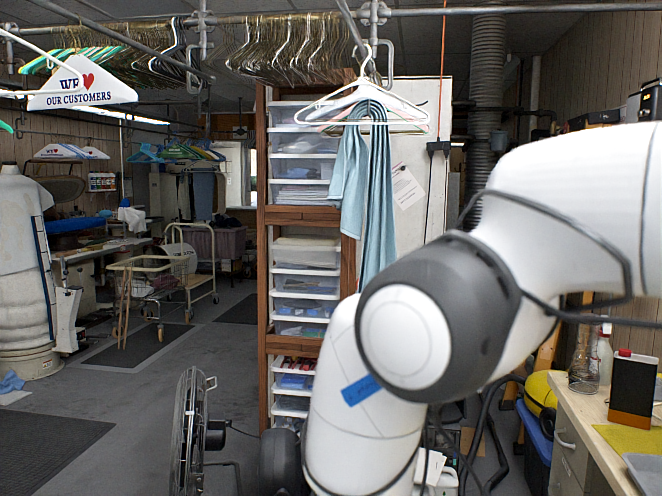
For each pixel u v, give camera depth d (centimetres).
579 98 306.1
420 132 191.9
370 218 181.5
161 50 190.2
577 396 154.9
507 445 274.0
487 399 257.6
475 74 287.5
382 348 32.1
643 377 132.3
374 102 175.2
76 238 466.3
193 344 430.2
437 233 241.8
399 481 44.1
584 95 296.7
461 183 901.8
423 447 226.8
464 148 272.4
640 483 103.6
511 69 414.3
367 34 351.0
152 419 297.9
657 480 110.6
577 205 28.9
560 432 161.9
